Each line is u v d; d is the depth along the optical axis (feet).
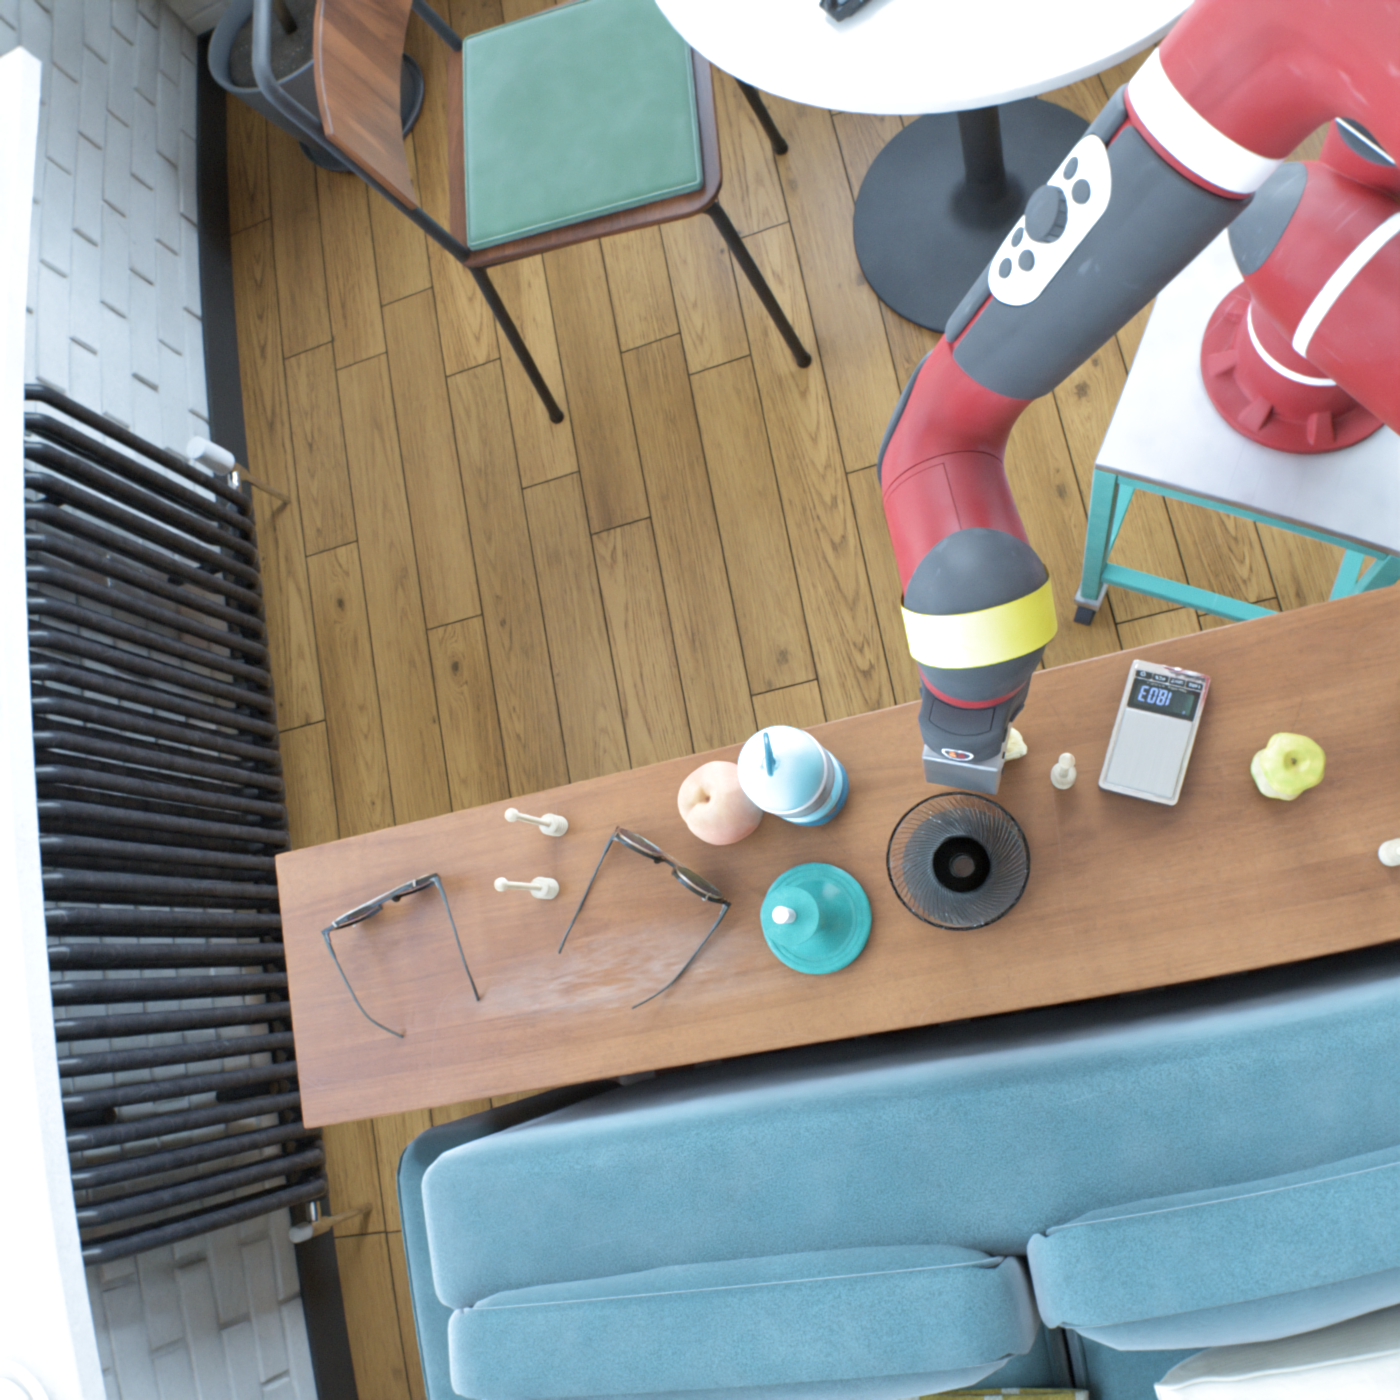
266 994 6.305
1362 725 3.066
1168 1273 2.700
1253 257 2.708
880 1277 2.922
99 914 4.711
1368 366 2.584
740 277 6.446
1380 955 4.157
